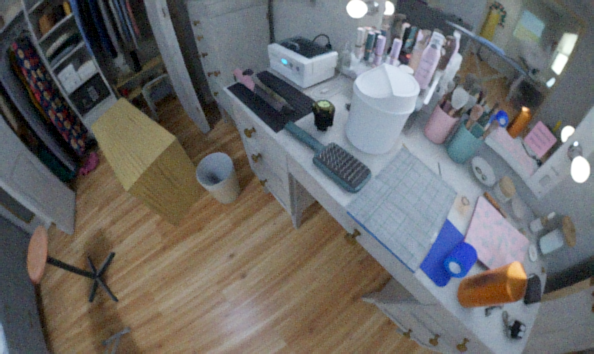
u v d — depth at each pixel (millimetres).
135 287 810
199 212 1144
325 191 409
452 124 419
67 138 930
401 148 470
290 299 886
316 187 466
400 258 316
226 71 919
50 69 581
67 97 859
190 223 1098
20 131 443
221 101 1236
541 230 307
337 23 642
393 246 329
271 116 520
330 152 435
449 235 337
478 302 208
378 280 937
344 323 810
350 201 388
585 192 156
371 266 985
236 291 894
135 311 721
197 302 833
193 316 783
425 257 316
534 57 196
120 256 903
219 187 996
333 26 665
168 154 844
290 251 1037
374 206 375
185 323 751
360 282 936
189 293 856
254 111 534
